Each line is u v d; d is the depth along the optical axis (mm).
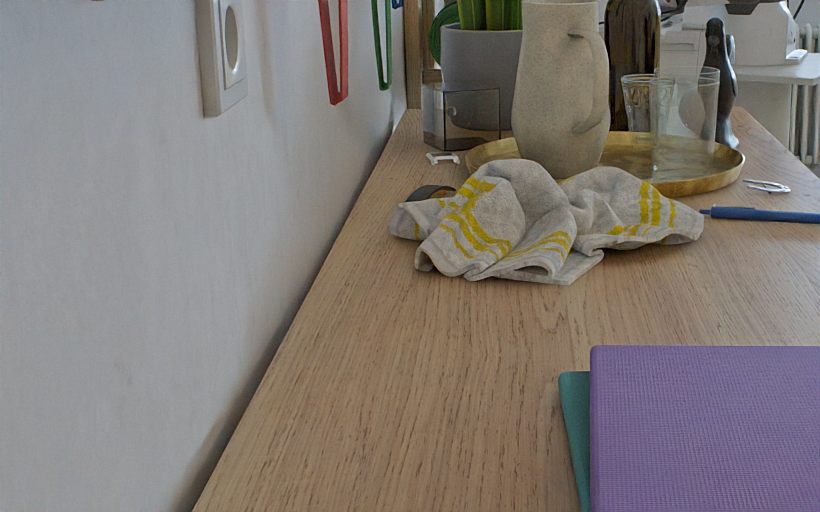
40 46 514
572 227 1115
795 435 692
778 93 2254
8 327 479
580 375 820
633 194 1260
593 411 728
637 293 1038
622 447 678
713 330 949
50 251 522
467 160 1490
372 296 1031
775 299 1022
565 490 693
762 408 729
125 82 624
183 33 733
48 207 521
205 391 776
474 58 1723
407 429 773
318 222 1216
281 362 885
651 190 1262
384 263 1125
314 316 982
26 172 498
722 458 664
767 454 669
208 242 787
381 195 1383
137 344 639
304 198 1138
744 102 2245
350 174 1449
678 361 804
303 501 680
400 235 1198
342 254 1154
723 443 682
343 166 1392
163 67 691
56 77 531
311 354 900
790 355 814
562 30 1389
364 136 1583
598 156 1449
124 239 620
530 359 890
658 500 618
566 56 1394
